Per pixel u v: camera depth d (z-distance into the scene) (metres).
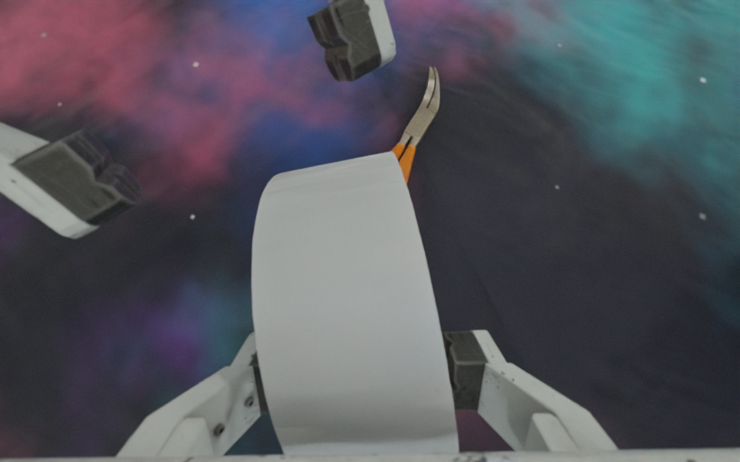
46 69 0.298
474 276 0.245
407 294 0.071
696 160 0.272
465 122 0.282
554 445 0.060
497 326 0.234
